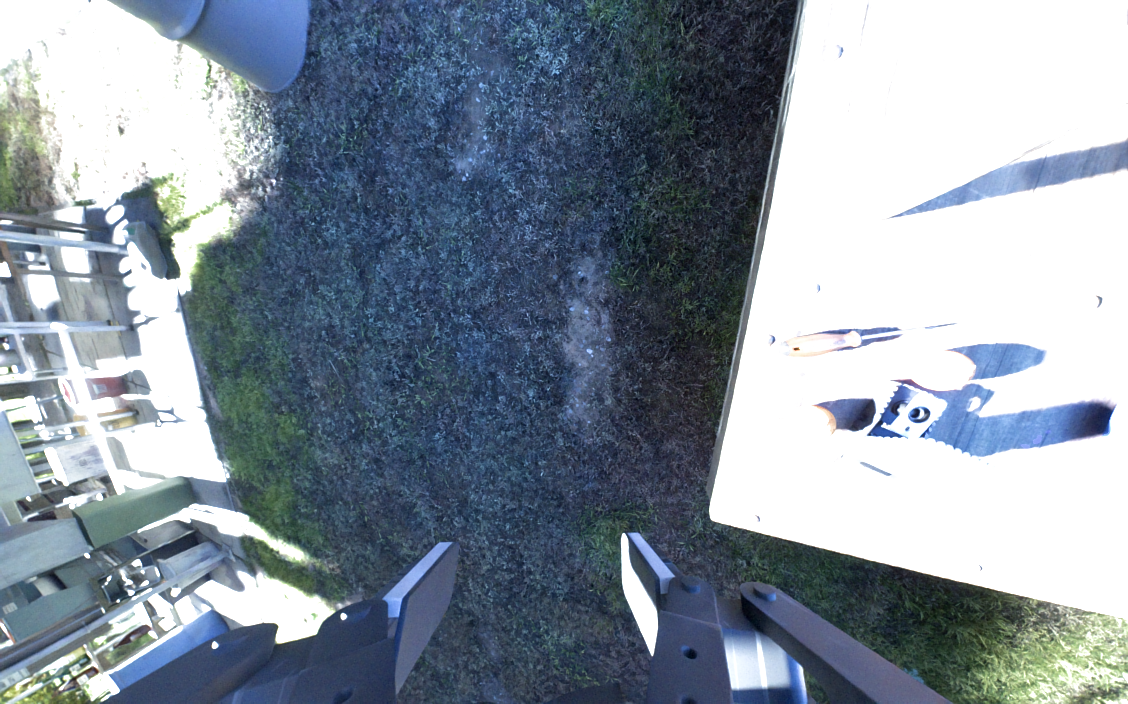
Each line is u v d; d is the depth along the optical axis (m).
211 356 1.766
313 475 1.654
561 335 0.988
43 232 2.340
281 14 0.975
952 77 0.216
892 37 0.222
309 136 1.161
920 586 0.791
